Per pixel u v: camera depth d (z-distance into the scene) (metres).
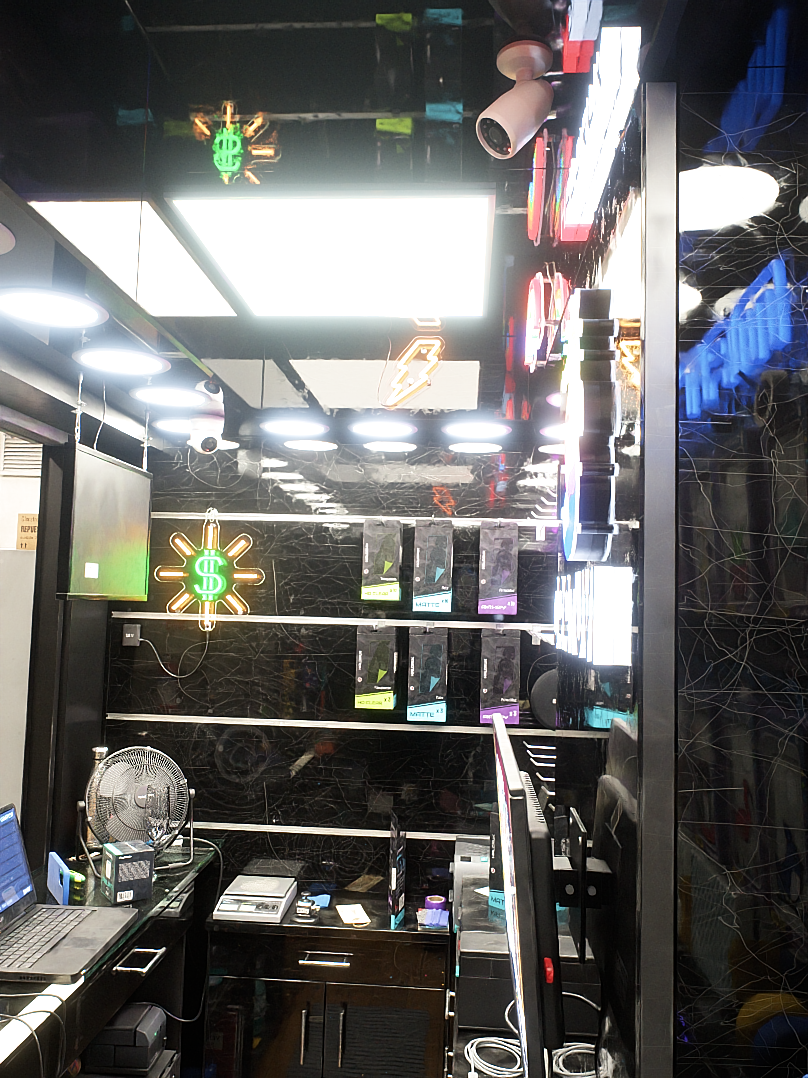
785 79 0.748
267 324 2.173
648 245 0.747
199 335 1.720
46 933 1.665
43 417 2.080
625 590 0.785
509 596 2.314
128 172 1.352
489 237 1.597
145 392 2.001
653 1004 0.698
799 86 0.746
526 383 2.203
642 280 0.745
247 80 1.153
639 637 0.721
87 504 1.858
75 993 1.508
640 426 0.735
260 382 2.226
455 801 2.382
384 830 2.389
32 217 1.091
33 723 2.251
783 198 0.740
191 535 2.494
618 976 0.776
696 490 0.726
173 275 1.564
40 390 1.804
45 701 2.253
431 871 2.372
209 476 2.504
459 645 2.415
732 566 0.719
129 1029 1.995
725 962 0.695
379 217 1.529
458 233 1.586
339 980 2.162
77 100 1.174
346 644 2.437
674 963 0.705
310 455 2.487
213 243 1.660
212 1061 2.169
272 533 2.477
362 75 1.135
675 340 0.739
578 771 1.078
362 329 2.193
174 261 1.567
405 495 2.459
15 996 1.430
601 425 0.951
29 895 1.795
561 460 1.360
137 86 1.173
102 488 1.932
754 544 0.719
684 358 0.735
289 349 2.254
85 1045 1.551
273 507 2.483
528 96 1.054
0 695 2.676
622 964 0.759
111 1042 1.995
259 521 2.483
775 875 0.697
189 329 1.659
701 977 0.695
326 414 2.233
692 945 0.697
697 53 0.734
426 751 2.398
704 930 0.698
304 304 1.989
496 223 1.564
